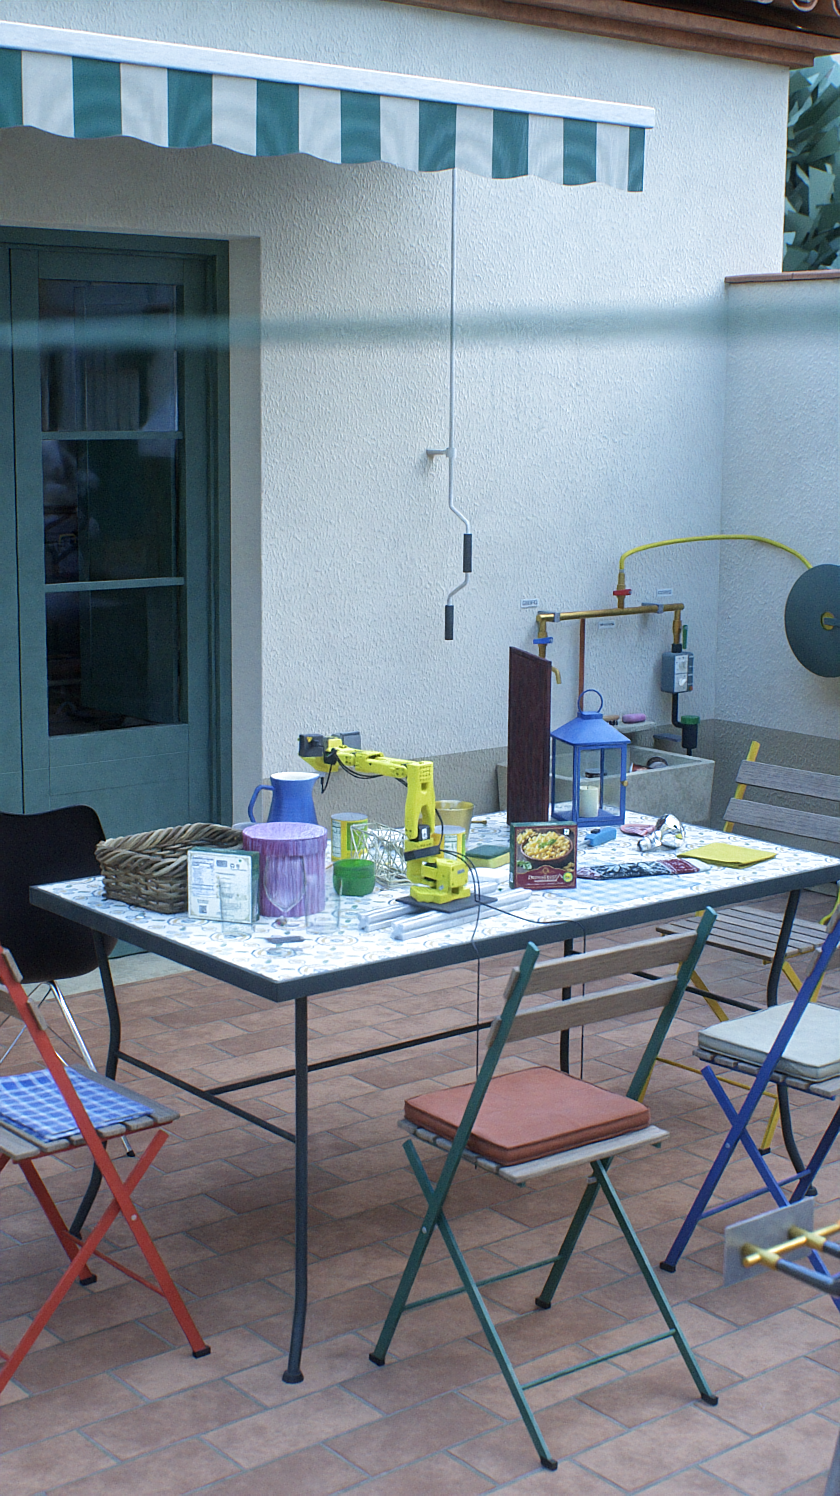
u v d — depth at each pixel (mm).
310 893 3849
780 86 7247
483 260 6500
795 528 7096
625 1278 4034
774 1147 4745
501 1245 4180
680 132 6969
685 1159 4661
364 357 6256
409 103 4984
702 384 7205
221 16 5776
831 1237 4236
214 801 6355
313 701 6314
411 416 6403
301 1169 3618
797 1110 4987
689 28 6781
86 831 4500
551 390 6759
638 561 7125
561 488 6847
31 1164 3858
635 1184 4511
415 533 6478
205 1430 3427
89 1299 3912
